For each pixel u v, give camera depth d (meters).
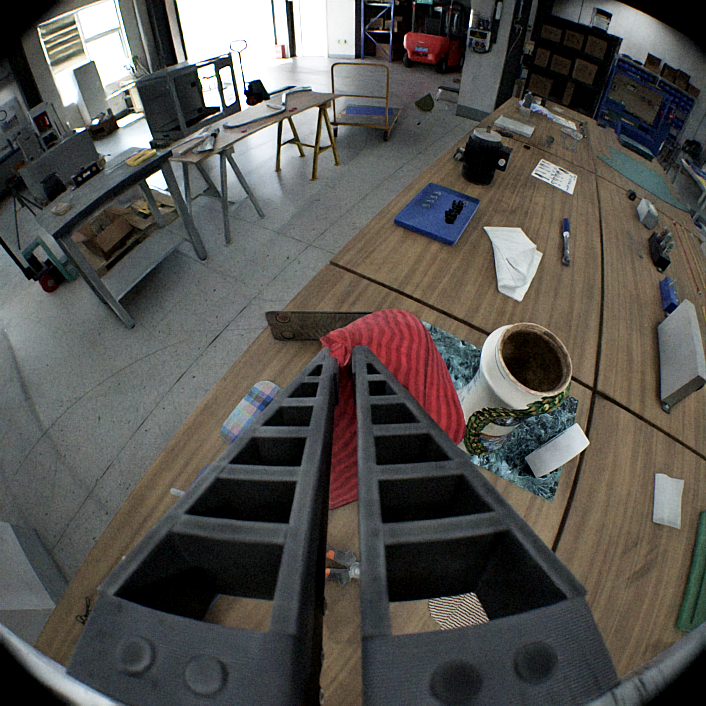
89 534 1.092
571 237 0.937
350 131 3.389
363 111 3.347
